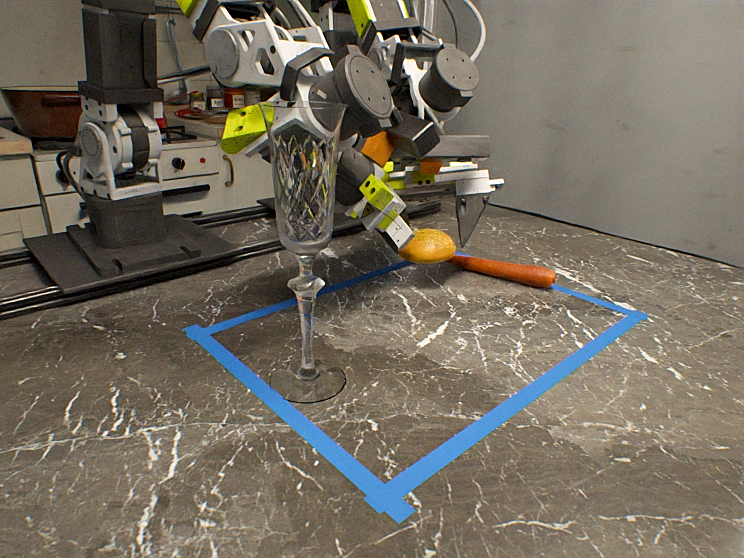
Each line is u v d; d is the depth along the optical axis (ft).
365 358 1.618
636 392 1.492
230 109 6.414
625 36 2.690
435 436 1.283
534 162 3.302
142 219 2.164
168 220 2.651
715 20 2.387
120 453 1.185
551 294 2.142
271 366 1.555
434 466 1.184
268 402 1.387
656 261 2.581
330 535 0.999
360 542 0.986
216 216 2.830
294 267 2.325
